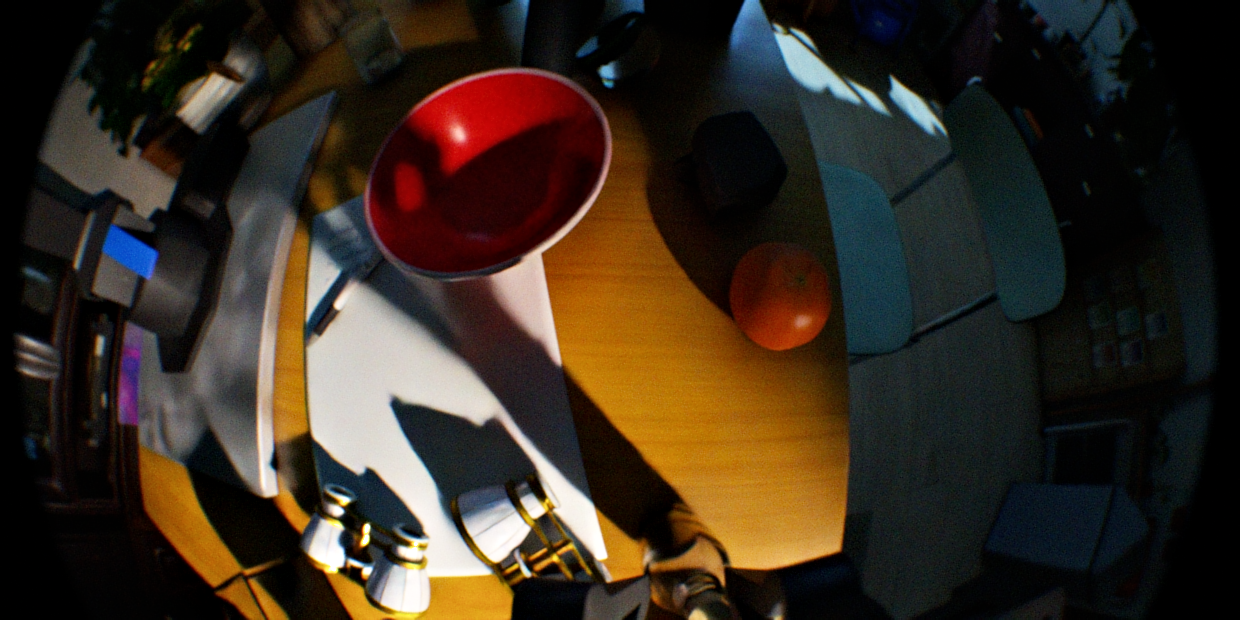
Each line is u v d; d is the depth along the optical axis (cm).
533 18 20.1
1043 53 46.3
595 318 22.1
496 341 21.6
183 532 15.6
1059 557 37.5
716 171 20.9
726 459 20.2
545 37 20.7
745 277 18.8
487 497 16.6
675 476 20.0
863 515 85.7
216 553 15.9
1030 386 94.5
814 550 18.7
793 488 19.8
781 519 19.3
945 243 108.6
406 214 18.7
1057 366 84.4
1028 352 98.3
